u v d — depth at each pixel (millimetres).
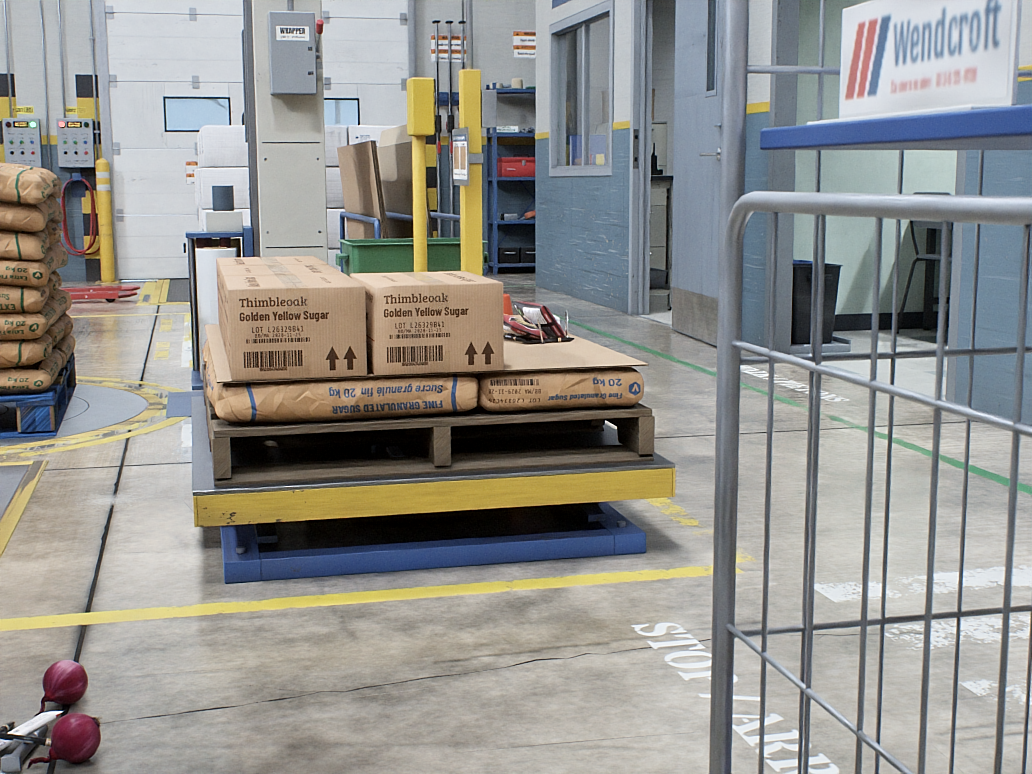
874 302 888
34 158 11445
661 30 10833
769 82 6465
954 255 4946
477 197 4226
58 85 11504
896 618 1236
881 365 6248
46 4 11386
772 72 1128
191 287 5295
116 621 2671
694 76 7155
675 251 7604
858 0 7374
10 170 4553
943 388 5559
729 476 1142
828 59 7385
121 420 4899
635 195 8501
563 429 3473
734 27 1106
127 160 11651
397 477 2965
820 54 1136
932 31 940
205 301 4987
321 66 5000
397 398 2964
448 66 12132
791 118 6429
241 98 11797
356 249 4595
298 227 5144
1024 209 715
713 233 6917
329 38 11897
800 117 7398
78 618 2691
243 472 2944
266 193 5096
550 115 10322
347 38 11933
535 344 3484
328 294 2895
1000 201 738
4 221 4475
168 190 11770
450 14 12195
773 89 6407
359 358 2932
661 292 8876
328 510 2917
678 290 7565
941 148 1088
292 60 4948
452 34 12226
